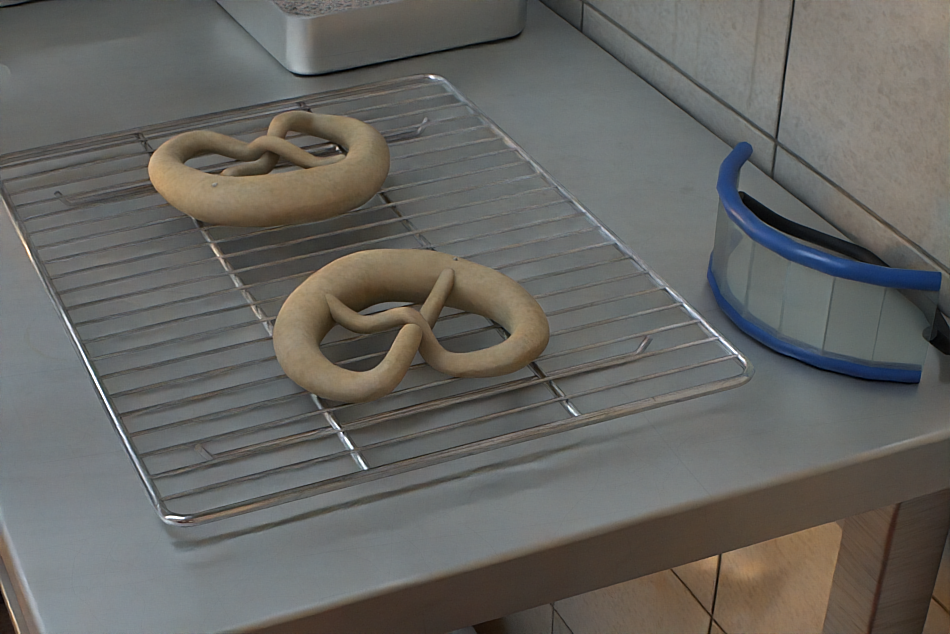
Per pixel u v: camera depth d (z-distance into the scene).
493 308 0.832
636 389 0.824
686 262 0.917
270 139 0.957
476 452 0.767
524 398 0.820
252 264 0.926
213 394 0.804
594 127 1.048
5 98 1.104
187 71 1.129
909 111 0.857
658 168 1.003
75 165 0.991
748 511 0.772
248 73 1.123
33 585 0.722
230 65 1.134
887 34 0.854
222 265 0.906
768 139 0.992
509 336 0.839
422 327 0.809
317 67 1.109
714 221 0.952
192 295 0.902
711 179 0.992
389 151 0.967
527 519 0.748
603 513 0.751
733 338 0.858
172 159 0.954
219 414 0.790
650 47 1.091
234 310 0.889
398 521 0.749
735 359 0.820
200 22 1.195
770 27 0.953
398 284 0.846
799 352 0.835
